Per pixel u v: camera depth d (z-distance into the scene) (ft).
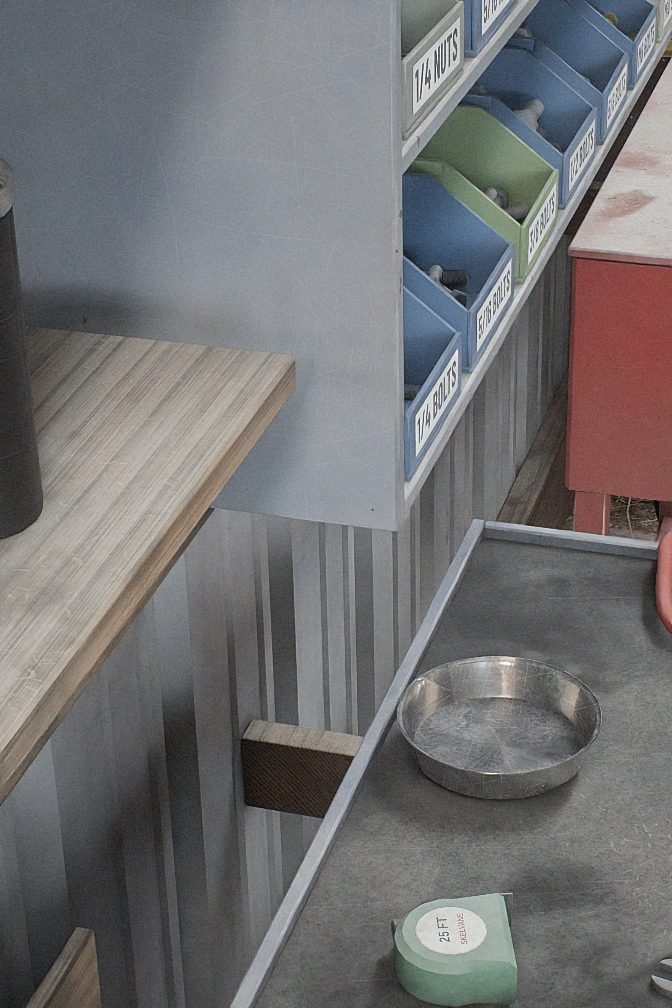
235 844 7.208
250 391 2.937
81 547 2.564
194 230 3.222
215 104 3.110
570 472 7.666
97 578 2.498
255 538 7.025
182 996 6.847
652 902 4.578
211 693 6.747
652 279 7.209
